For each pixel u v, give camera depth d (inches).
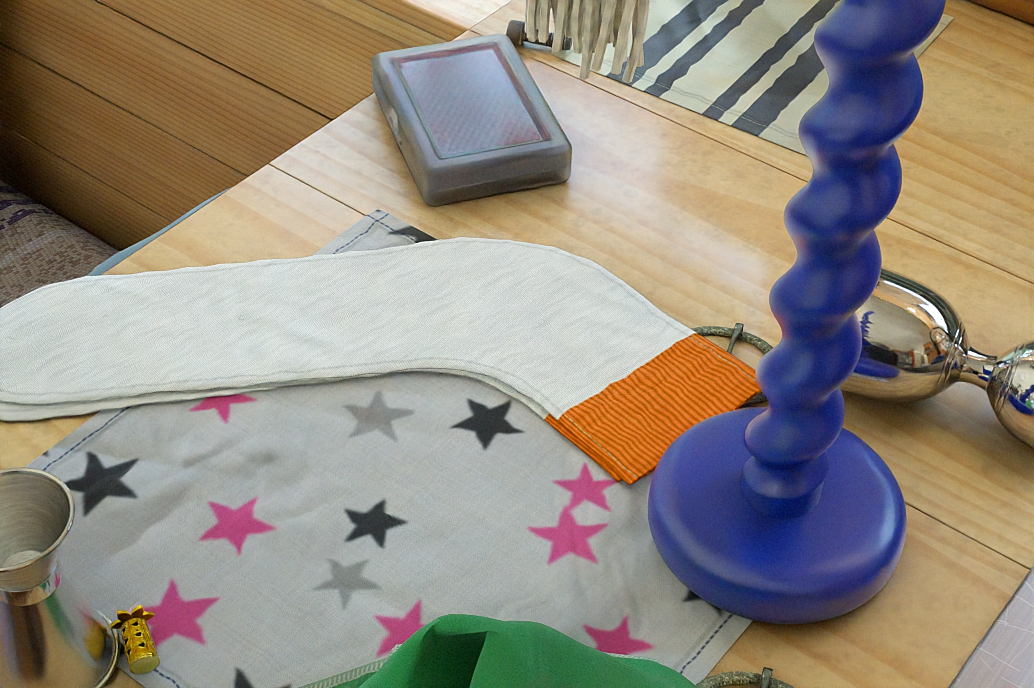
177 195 53.59
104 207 57.11
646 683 20.11
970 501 24.19
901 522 22.77
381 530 23.49
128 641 21.52
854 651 22.17
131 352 25.84
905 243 28.52
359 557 23.12
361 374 25.60
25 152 58.56
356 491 24.02
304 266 27.41
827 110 18.23
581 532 23.54
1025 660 22.03
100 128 54.36
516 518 23.71
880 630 22.43
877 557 22.25
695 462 23.34
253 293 26.88
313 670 21.71
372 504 23.85
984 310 27.28
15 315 26.50
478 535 23.46
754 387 25.16
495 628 19.10
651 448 24.54
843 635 22.36
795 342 20.67
